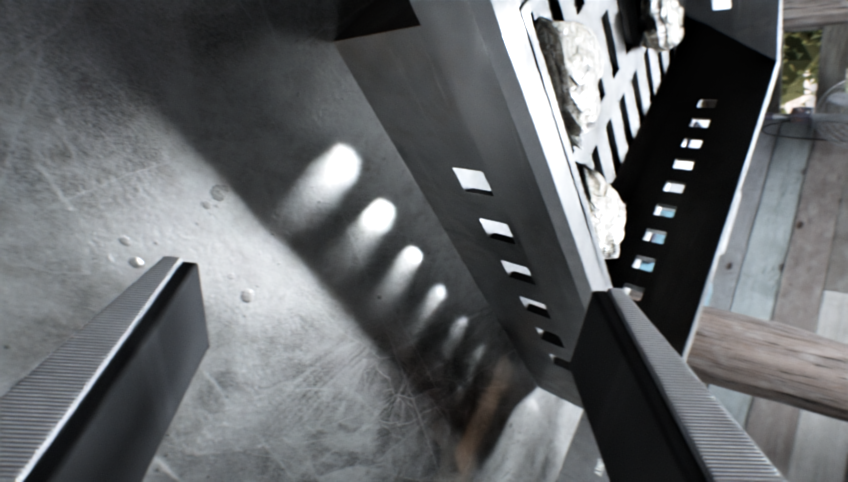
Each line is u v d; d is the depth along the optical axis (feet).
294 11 0.477
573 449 6.892
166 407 0.179
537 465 1.074
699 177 1.208
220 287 0.459
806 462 6.898
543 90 0.399
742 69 1.395
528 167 0.424
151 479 0.434
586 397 0.213
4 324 0.340
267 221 0.487
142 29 0.380
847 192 9.001
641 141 1.245
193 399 0.454
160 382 0.173
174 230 0.420
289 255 0.513
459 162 0.552
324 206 0.538
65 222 0.359
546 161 0.421
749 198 9.737
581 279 0.526
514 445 0.974
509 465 0.970
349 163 0.557
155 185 0.403
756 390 5.231
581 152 0.982
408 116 0.540
